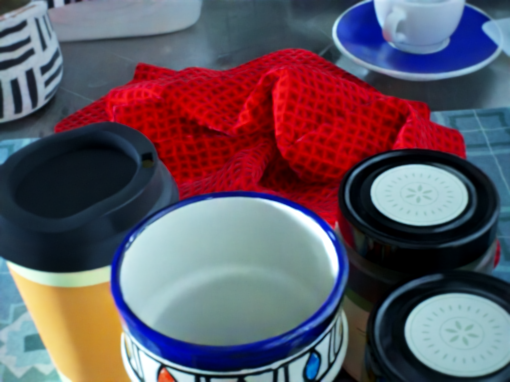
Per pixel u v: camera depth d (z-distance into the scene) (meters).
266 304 0.388
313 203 0.522
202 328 0.394
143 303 0.362
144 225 0.352
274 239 0.370
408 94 0.639
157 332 0.309
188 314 0.385
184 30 0.723
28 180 0.392
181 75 0.633
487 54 0.642
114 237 0.361
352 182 0.407
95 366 0.409
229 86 0.583
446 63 0.639
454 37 0.670
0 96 0.604
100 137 0.401
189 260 0.375
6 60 0.595
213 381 0.312
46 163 0.401
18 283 0.389
